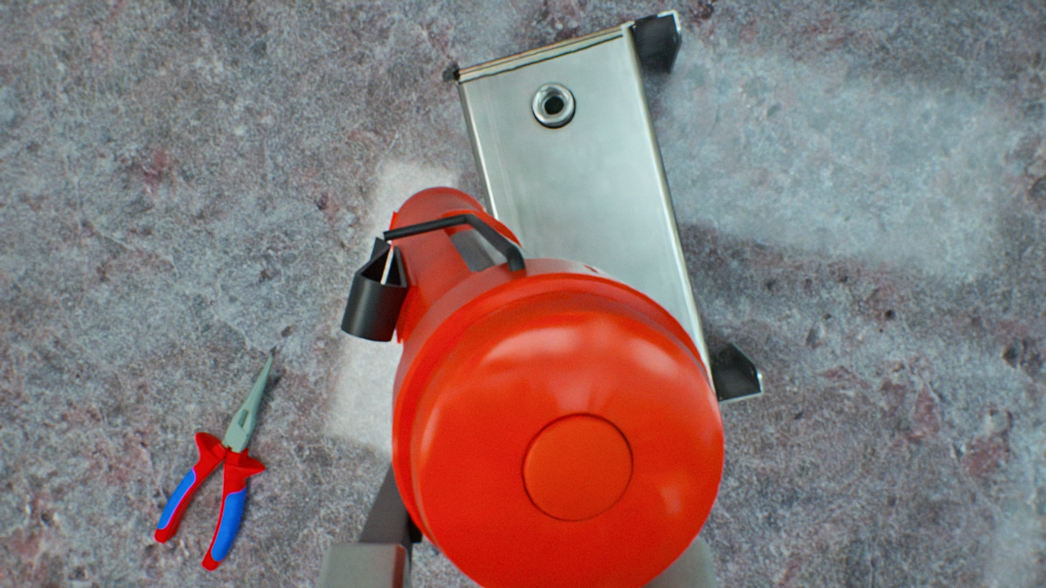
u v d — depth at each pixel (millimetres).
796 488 617
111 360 686
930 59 583
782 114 600
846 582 617
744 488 622
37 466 703
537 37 620
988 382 593
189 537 688
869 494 610
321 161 649
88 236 681
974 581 604
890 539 610
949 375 597
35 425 700
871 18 587
